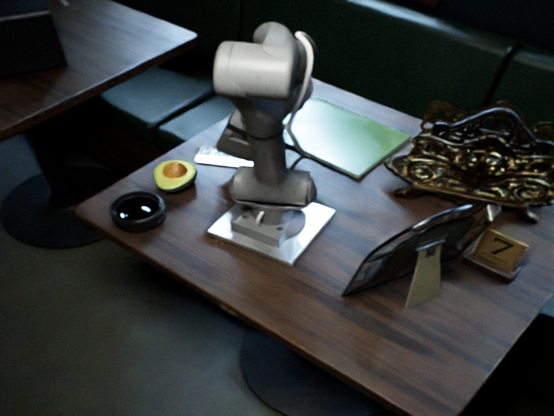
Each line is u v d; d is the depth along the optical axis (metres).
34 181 2.116
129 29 1.517
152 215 1.017
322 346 0.878
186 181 1.077
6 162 2.210
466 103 1.426
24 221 1.975
